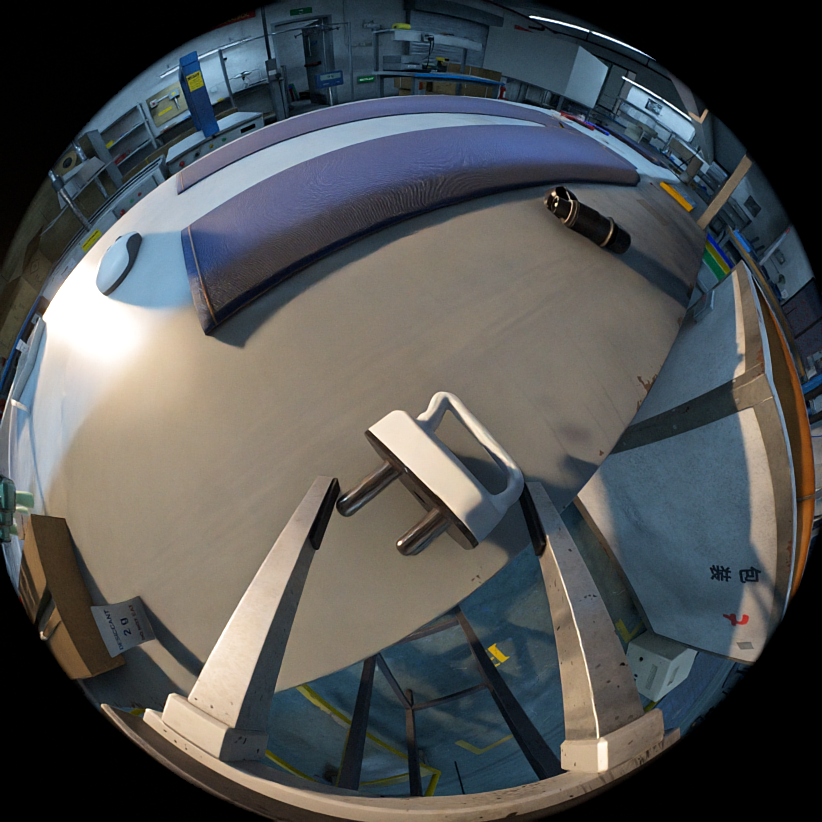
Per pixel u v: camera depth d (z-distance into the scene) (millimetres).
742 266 246
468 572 116
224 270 158
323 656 99
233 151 256
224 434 131
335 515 122
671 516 374
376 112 296
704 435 252
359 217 176
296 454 130
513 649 720
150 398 135
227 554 113
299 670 95
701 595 288
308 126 273
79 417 127
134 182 608
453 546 120
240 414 134
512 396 142
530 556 834
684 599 355
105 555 98
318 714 593
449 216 184
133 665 66
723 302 318
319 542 87
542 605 774
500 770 423
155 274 170
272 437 132
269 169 221
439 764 480
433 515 87
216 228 177
